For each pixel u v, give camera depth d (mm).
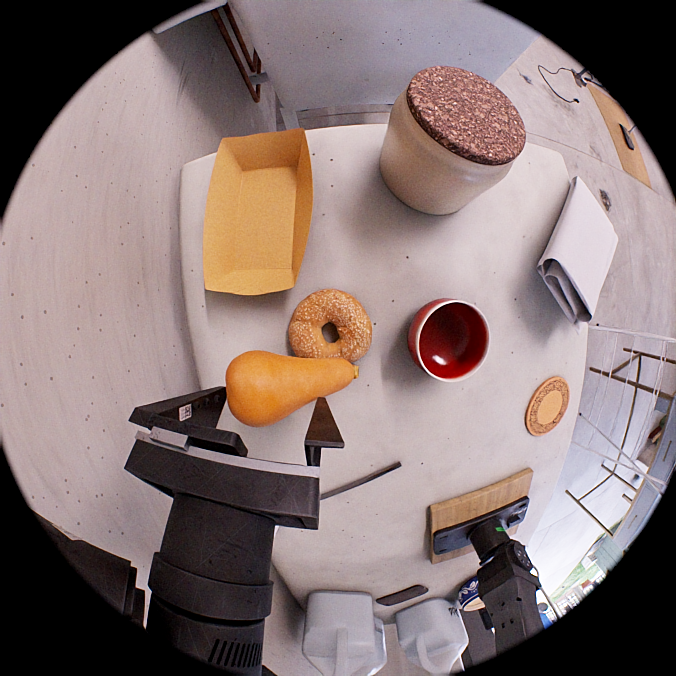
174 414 121
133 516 134
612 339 1018
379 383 281
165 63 154
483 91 119
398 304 268
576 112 779
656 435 1068
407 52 234
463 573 352
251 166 240
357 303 249
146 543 132
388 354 276
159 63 143
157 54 130
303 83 313
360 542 323
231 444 97
